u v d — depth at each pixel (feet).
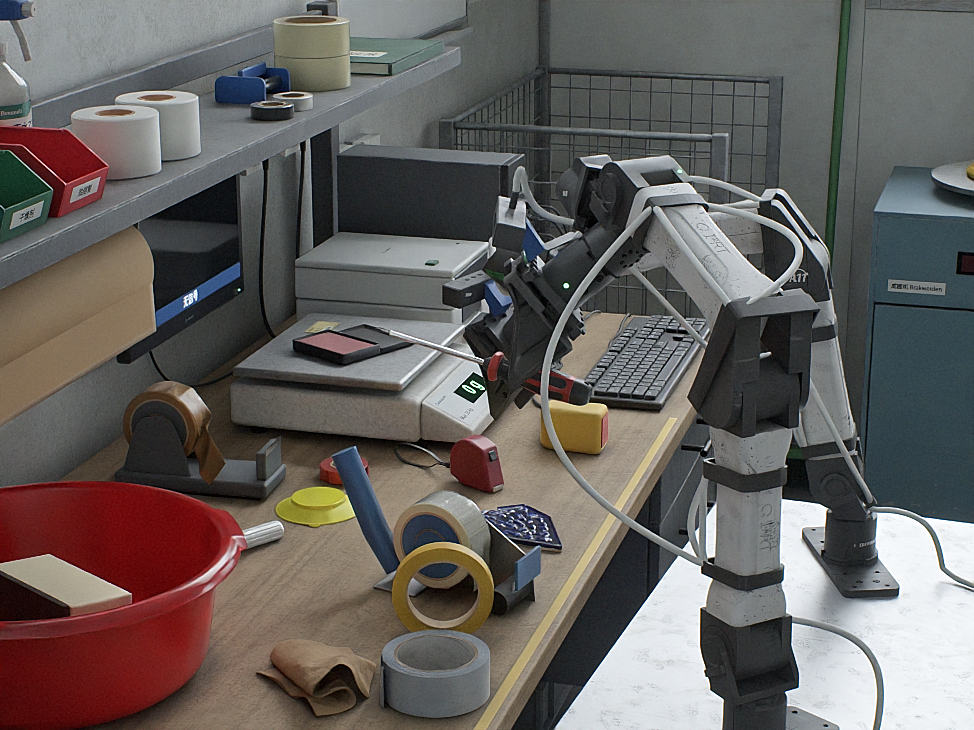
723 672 6.115
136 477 8.239
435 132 13.349
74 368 6.976
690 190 6.253
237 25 9.977
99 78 8.582
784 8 15.183
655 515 9.356
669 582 7.632
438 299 9.696
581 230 6.553
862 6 15.011
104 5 8.569
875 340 13.663
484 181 10.384
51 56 8.155
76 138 6.914
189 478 8.190
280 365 8.856
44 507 7.051
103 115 7.279
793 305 5.843
